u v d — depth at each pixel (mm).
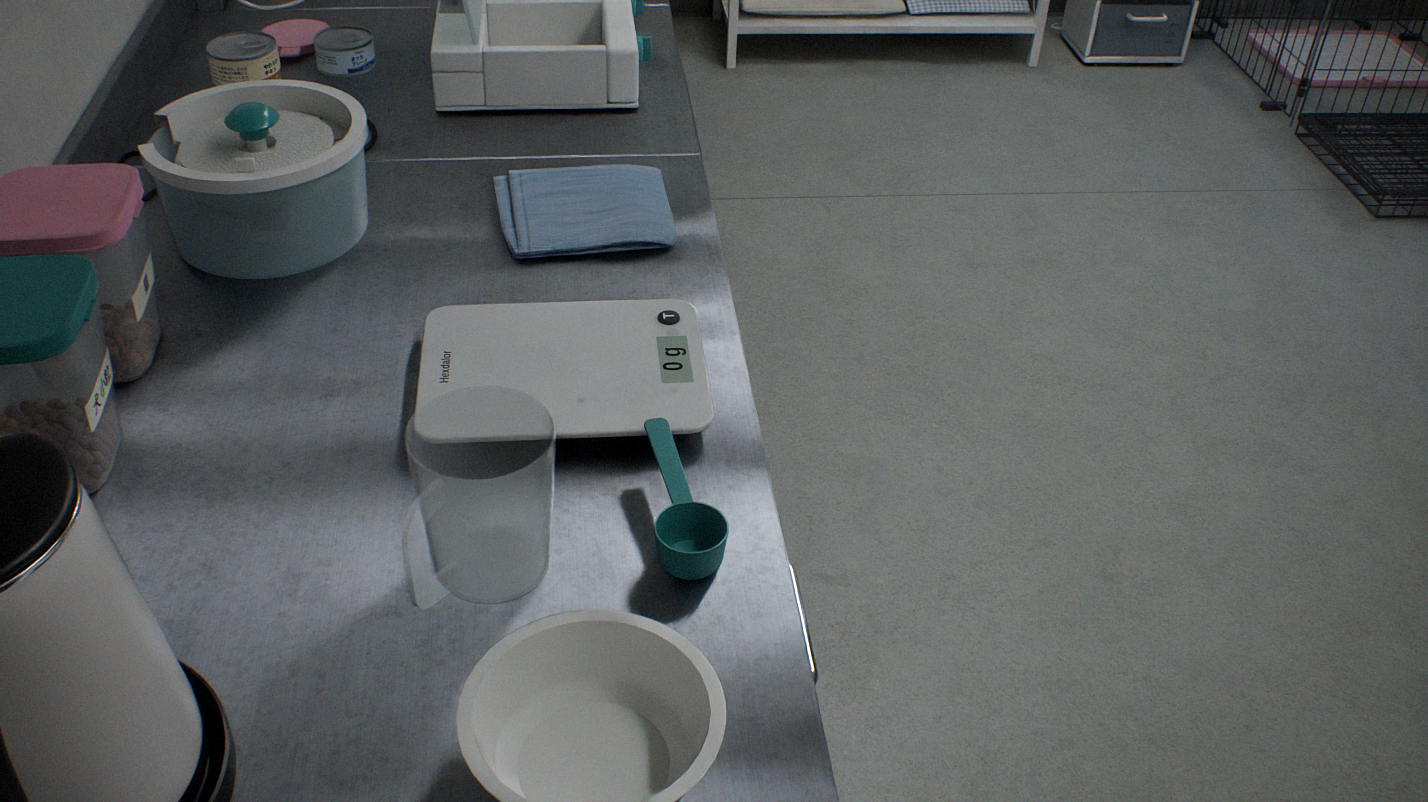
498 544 871
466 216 1205
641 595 840
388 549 864
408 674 781
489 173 1271
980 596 2024
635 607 832
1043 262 2810
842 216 2931
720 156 3135
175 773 662
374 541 869
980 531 2140
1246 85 3598
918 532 2133
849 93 3442
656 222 1184
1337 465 2306
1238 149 3281
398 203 1220
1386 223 3012
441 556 860
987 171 3128
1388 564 2110
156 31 1406
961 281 2737
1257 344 2597
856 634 1954
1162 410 2414
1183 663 1929
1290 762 1792
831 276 2733
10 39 1064
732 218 2905
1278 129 3384
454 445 949
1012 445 2317
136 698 626
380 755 735
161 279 1106
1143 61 3643
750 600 840
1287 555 2120
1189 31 3599
